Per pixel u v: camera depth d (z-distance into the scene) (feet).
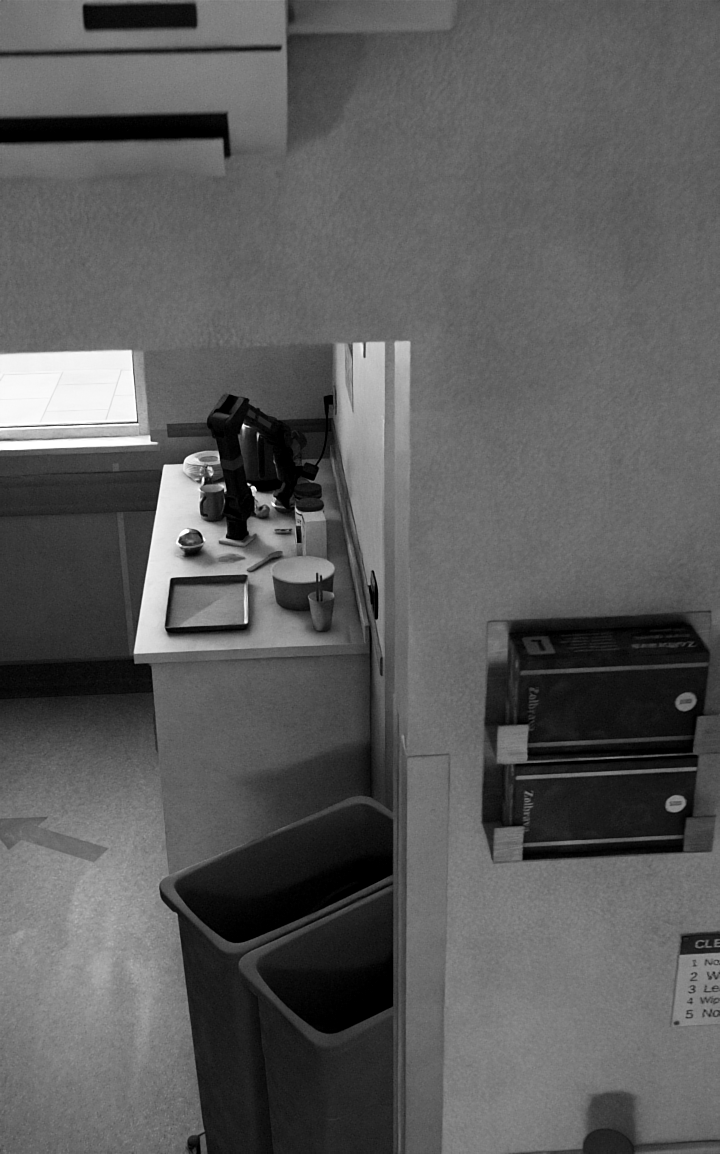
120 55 3.520
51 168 3.761
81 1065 10.858
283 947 7.825
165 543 13.214
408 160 4.311
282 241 4.389
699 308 4.572
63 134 3.699
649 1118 6.079
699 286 4.541
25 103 3.611
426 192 4.356
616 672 4.844
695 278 4.529
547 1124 6.053
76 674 16.707
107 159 3.727
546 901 5.546
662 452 4.776
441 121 4.270
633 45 4.215
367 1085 7.447
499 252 4.450
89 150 3.673
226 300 4.455
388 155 4.301
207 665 11.224
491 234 4.424
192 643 11.210
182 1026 11.244
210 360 15.217
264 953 7.745
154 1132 10.213
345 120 4.249
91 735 15.614
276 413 15.521
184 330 4.486
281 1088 7.744
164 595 12.096
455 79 4.221
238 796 11.765
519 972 5.688
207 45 3.523
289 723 11.501
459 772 5.264
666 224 4.449
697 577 4.986
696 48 4.231
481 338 4.564
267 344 4.524
